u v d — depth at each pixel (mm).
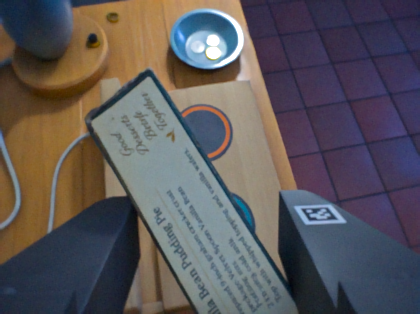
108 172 465
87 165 538
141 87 153
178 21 643
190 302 131
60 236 122
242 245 134
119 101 153
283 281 131
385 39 1823
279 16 1870
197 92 582
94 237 120
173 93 579
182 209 140
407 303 76
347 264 102
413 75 1720
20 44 538
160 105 150
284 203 143
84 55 600
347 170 1476
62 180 526
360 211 1397
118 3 697
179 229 138
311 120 1582
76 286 96
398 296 78
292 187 534
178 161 144
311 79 1687
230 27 650
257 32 1812
